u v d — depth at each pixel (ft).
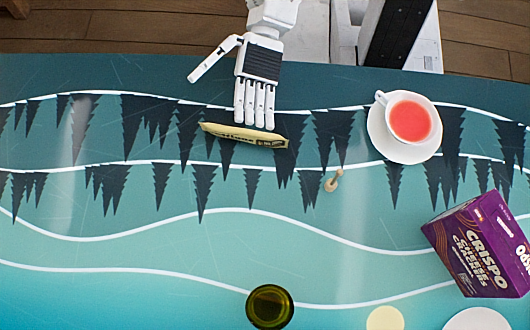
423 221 2.824
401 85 3.068
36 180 2.804
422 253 2.770
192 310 2.635
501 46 6.094
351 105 3.014
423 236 2.799
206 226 2.772
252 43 2.767
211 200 2.816
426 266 2.749
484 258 2.201
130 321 2.599
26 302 2.591
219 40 5.930
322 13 4.668
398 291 2.704
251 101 2.763
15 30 5.906
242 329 2.616
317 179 2.874
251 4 2.889
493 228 2.120
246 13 6.054
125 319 2.601
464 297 2.701
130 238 2.734
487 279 2.270
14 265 2.649
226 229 2.772
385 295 2.695
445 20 6.159
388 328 2.642
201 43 5.910
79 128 2.908
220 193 2.829
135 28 5.946
